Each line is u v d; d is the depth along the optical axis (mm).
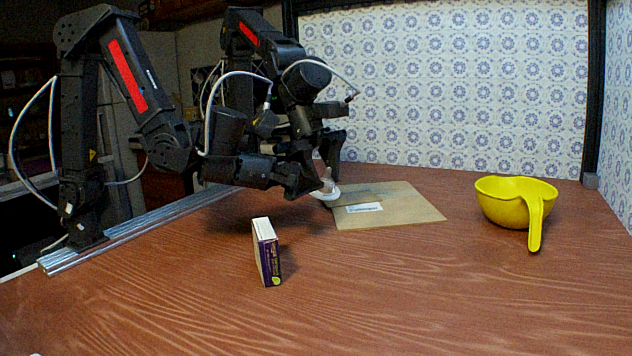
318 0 1048
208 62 2528
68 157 510
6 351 321
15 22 3038
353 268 516
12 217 2989
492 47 872
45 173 1513
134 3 2778
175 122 512
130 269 529
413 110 1035
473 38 891
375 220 676
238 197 872
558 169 867
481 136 956
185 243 623
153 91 488
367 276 491
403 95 1037
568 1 732
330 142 656
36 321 379
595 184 758
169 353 347
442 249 552
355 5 1027
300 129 624
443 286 451
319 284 479
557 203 698
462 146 991
